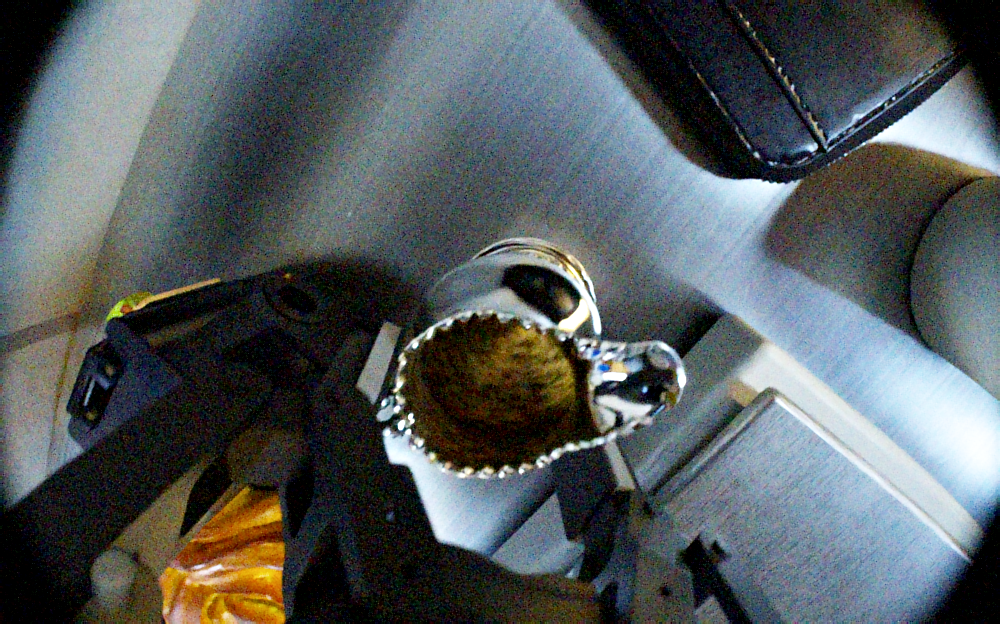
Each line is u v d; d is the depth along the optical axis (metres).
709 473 0.140
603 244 0.193
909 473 0.146
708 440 0.154
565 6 0.171
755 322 0.192
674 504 0.144
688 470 0.143
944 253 0.154
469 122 0.188
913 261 0.175
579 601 0.073
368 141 0.196
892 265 0.177
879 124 0.147
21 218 0.177
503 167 0.191
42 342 0.234
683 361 0.185
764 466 0.137
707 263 0.189
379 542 0.059
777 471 0.136
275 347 0.170
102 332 0.245
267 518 0.228
